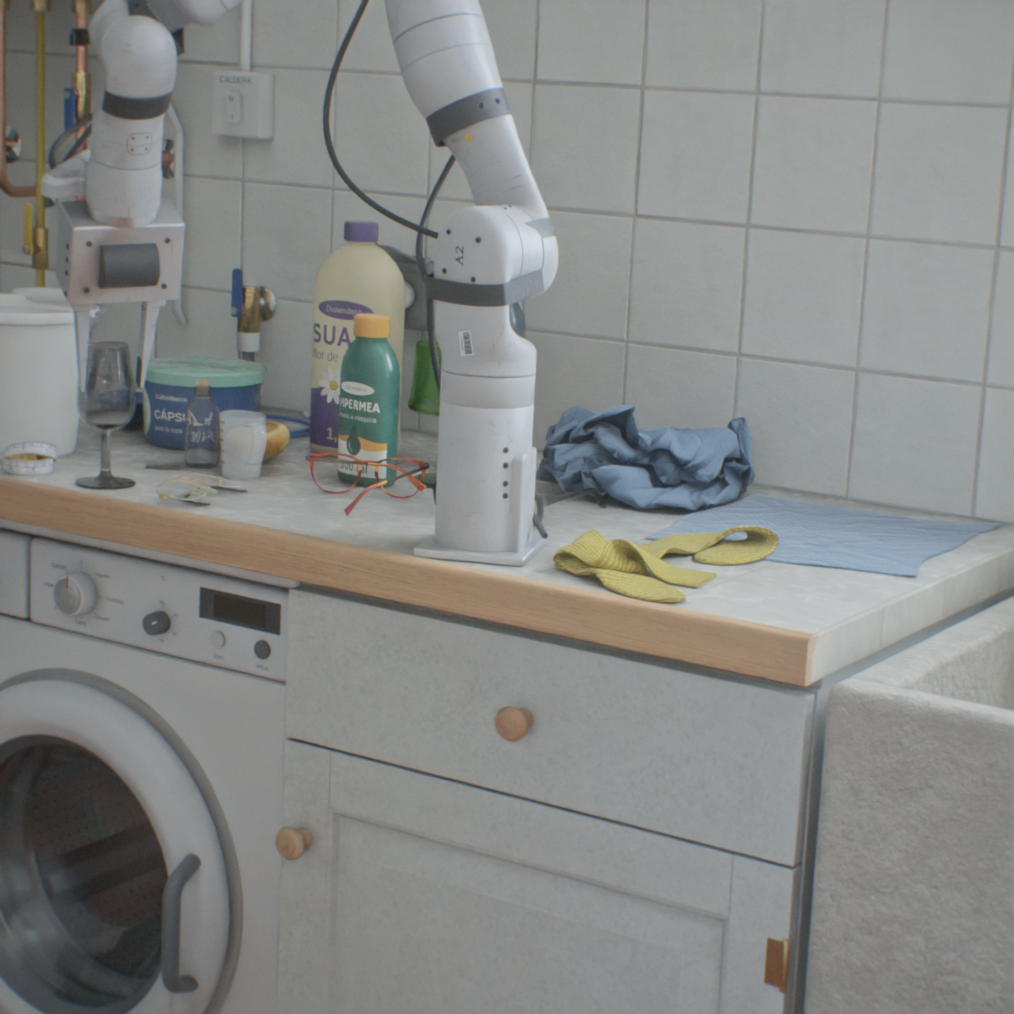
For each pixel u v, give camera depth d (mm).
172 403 2634
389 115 2807
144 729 2408
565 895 2117
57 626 2482
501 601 2071
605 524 2342
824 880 1952
